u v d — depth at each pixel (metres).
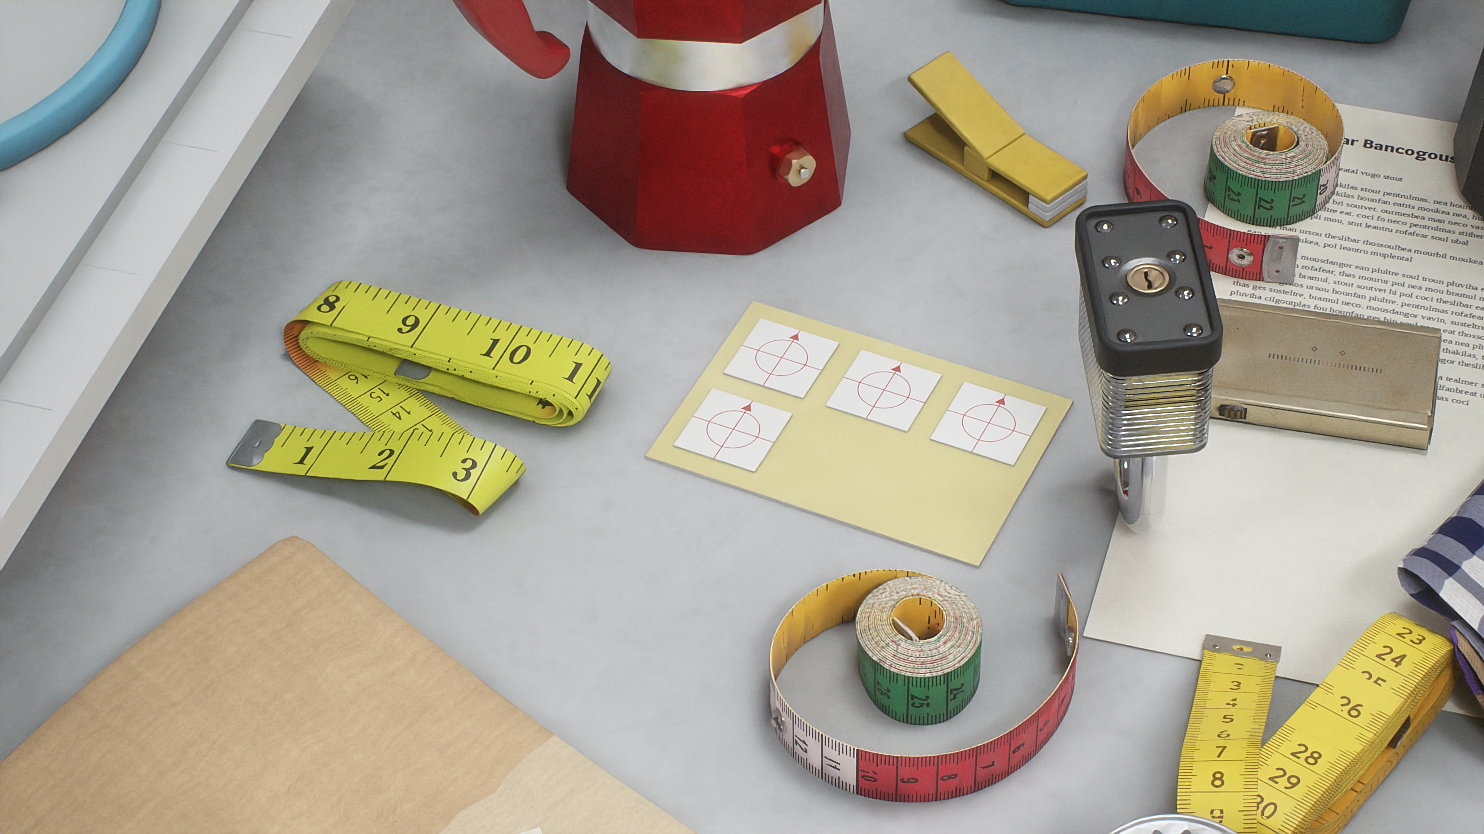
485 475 0.860
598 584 0.848
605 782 0.792
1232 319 0.901
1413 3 1.024
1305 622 0.833
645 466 0.879
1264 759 0.765
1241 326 0.899
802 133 0.931
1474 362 0.903
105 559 0.857
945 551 0.853
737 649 0.831
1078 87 0.996
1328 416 0.877
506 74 1.004
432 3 1.031
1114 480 0.873
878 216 0.953
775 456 0.879
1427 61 1.002
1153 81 0.997
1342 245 0.939
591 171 0.948
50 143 0.822
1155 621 0.834
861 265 0.937
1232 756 0.765
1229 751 0.767
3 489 0.741
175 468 0.881
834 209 0.955
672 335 0.917
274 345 0.916
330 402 0.899
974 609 0.815
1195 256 0.803
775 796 0.796
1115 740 0.807
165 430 0.892
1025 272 0.934
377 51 1.014
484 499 0.859
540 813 0.785
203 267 0.941
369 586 0.848
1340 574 0.845
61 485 0.877
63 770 0.785
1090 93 0.993
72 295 0.789
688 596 0.844
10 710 0.819
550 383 0.880
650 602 0.843
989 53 1.008
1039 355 0.909
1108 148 0.974
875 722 0.812
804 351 0.909
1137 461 0.821
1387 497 0.865
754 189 0.929
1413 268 0.932
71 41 0.852
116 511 0.870
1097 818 0.789
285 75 0.852
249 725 0.795
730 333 0.917
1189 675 0.822
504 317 0.923
